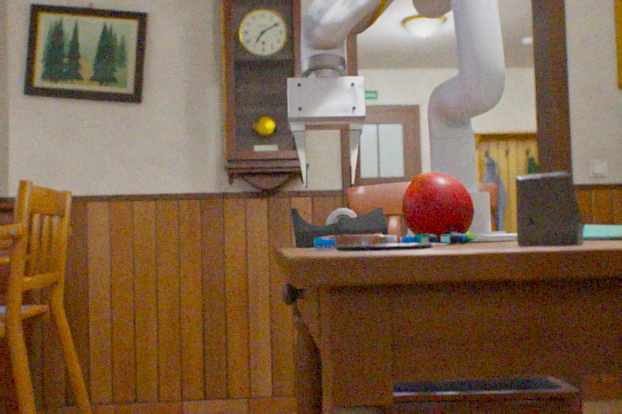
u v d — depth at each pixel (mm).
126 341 2709
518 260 534
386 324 558
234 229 2755
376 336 557
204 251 2743
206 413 2717
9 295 1561
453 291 571
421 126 6641
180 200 2745
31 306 1845
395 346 566
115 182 2737
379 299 559
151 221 2734
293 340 2753
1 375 2364
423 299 569
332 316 556
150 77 2763
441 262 530
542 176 627
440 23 5115
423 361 567
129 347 2709
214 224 2750
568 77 2861
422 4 1129
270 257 2759
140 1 2773
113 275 2716
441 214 872
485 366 570
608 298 579
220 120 2774
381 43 5769
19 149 2718
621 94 2888
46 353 2687
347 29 1014
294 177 2785
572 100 2874
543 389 1214
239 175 2707
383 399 556
